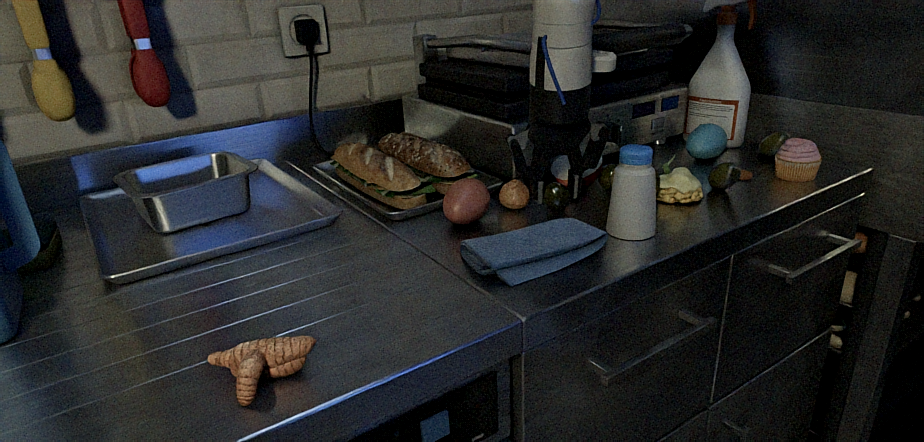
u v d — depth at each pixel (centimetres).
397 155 96.1
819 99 97.2
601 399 69.7
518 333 57.4
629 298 65.9
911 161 88.6
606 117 95.4
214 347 55.6
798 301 91.8
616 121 97.0
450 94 99.2
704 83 102.9
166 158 100.5
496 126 88.6
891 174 91.3
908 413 138.3
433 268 68.0
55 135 92.4
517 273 64.8
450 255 70.9
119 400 49.1
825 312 99.1
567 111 70.7
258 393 49.0
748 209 78.9
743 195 83.6
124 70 94.8
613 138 95.0
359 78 117.3
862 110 92.3
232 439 44.2
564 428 67.3
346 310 60.4
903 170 89.8
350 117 116.8
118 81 94.9
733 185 87.4
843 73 93.2
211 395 49.1
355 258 71.6
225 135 104.7
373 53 117.3
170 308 62.8
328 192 94.3
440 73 100.2
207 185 81.2
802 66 98.1
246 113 107.4
